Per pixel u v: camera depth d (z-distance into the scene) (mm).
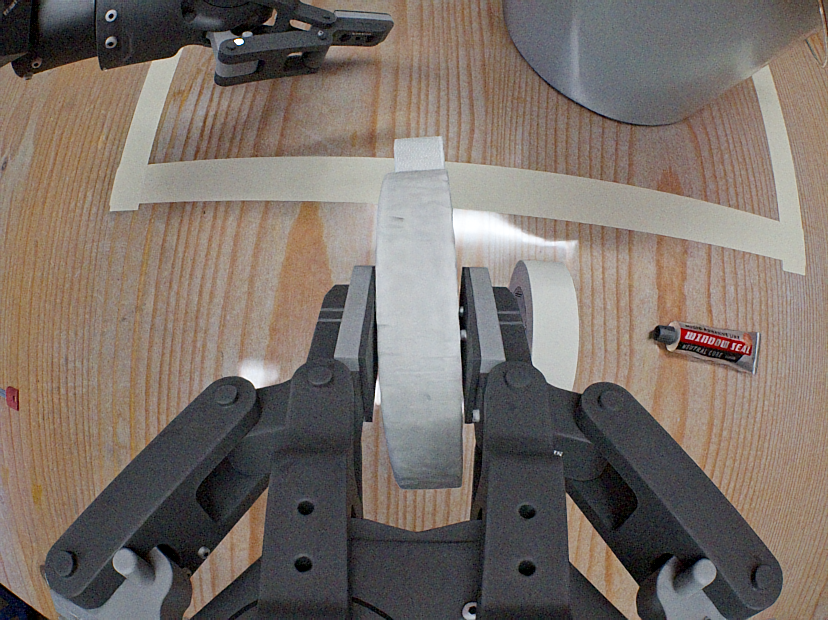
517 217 319
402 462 120
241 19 180
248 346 326
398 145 175
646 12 170
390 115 328
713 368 304
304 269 326
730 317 305
